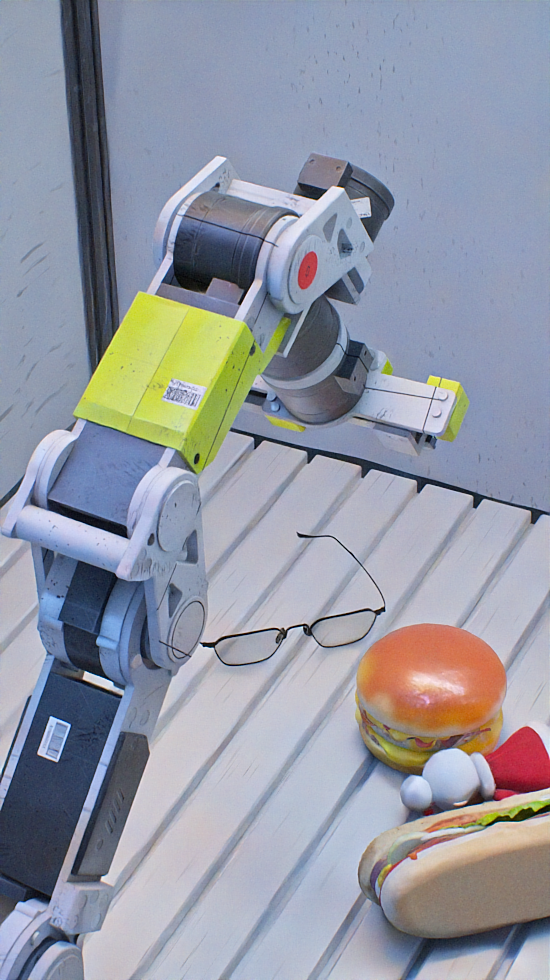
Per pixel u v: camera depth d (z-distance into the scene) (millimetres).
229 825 1417
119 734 1103
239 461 1774
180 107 1649
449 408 1231
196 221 1108
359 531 1681
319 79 1577
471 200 1575
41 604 1105
